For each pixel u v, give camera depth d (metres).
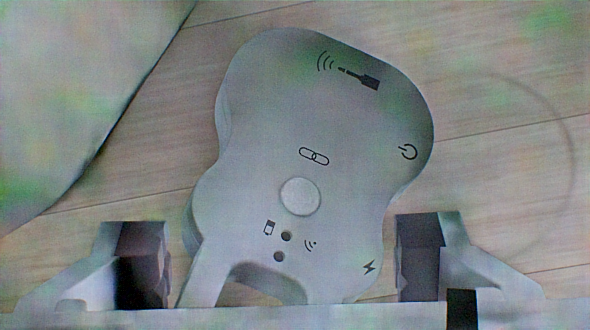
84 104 0.133
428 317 0.173
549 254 0.265
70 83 0.131
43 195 0.135
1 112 0.125
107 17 0.146
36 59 0.127
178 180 0.266
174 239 0.273
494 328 0.170
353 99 0.232
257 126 0.223
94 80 0.136
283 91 0.228
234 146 0.219
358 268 0.214
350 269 0.214
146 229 0.221
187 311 0.178
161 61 0.253
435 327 0.171
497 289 0.194
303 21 0.246
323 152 0.224
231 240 0.209
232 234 0.210
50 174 0.133
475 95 0.250
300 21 0.246
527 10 0.240
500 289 0.194
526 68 0.246
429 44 0.246
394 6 0.243
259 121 0.223
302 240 0.214
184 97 0.257
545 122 0.251
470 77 0.248
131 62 0.154
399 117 0.234
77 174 0.139
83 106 0.133
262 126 0.223
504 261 0.267
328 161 0.224
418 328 0.171
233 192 0.214
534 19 0.241
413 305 0.178
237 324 0.173
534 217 0.261
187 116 0.259
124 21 0.153
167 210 0.270
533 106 0.250
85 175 0.268
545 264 0.267
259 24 0.247
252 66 0.229
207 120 0.259
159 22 0.172
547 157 0.255
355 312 0.176
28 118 0.127
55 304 0.194
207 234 0.208
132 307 0.217
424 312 0.175
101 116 0.138
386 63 0.239
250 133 0.221
